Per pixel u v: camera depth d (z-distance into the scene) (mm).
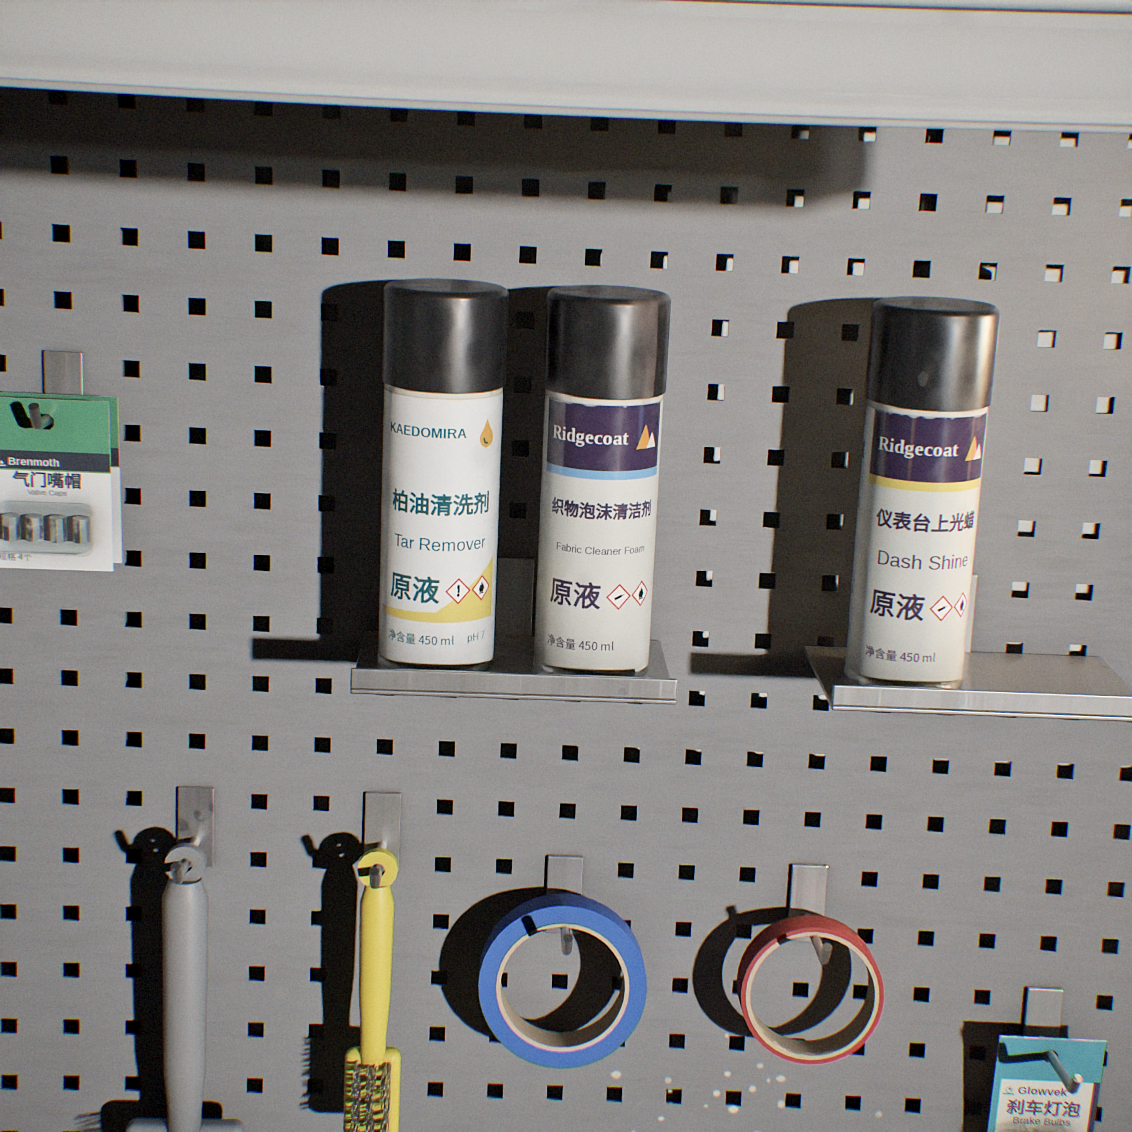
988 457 1265
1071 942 1343
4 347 1235
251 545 1267
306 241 1223
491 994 1295
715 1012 1350
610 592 1184
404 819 1313
